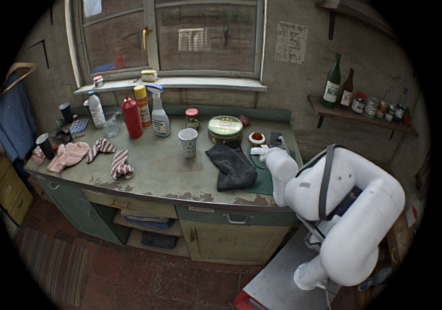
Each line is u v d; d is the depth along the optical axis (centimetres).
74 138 103.5
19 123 105.9
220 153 89.0
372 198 20.4
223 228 89.6
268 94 104.9
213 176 81.9
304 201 29.4
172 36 228.0
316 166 31.6
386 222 17.7
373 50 71.9
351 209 22.9
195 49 212.9
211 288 120.3
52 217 152.9
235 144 94.6
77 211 109.5
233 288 119.8
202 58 247.1
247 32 215.7
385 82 81.8
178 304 109.4
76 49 99.4
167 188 77.3
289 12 72.7
